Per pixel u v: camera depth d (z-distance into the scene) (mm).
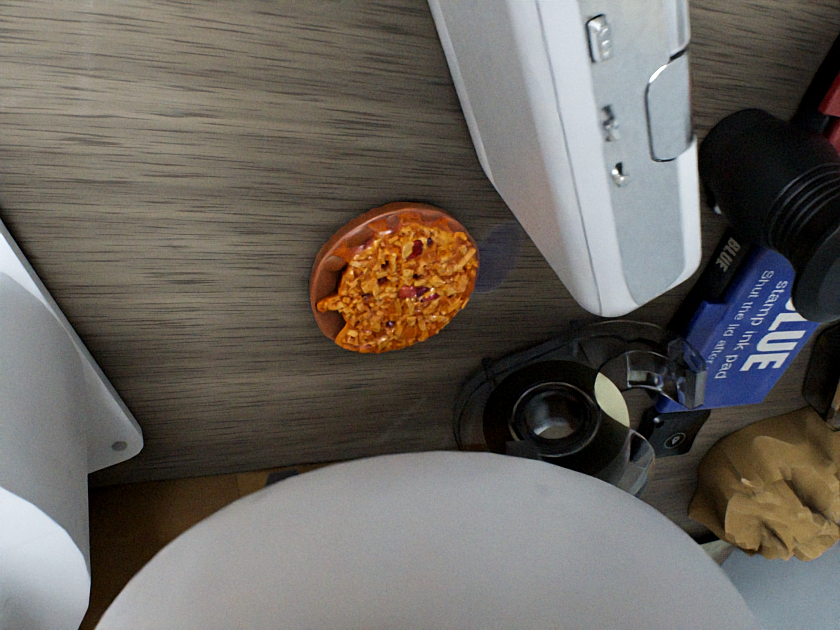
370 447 323
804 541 395
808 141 239
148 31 183
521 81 141
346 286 246
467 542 63
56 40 177
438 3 180
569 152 145
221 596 62
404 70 212
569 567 61
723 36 242
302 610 57
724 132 259
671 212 164
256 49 194
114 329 237
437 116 226
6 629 185
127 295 231
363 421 310
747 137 250
